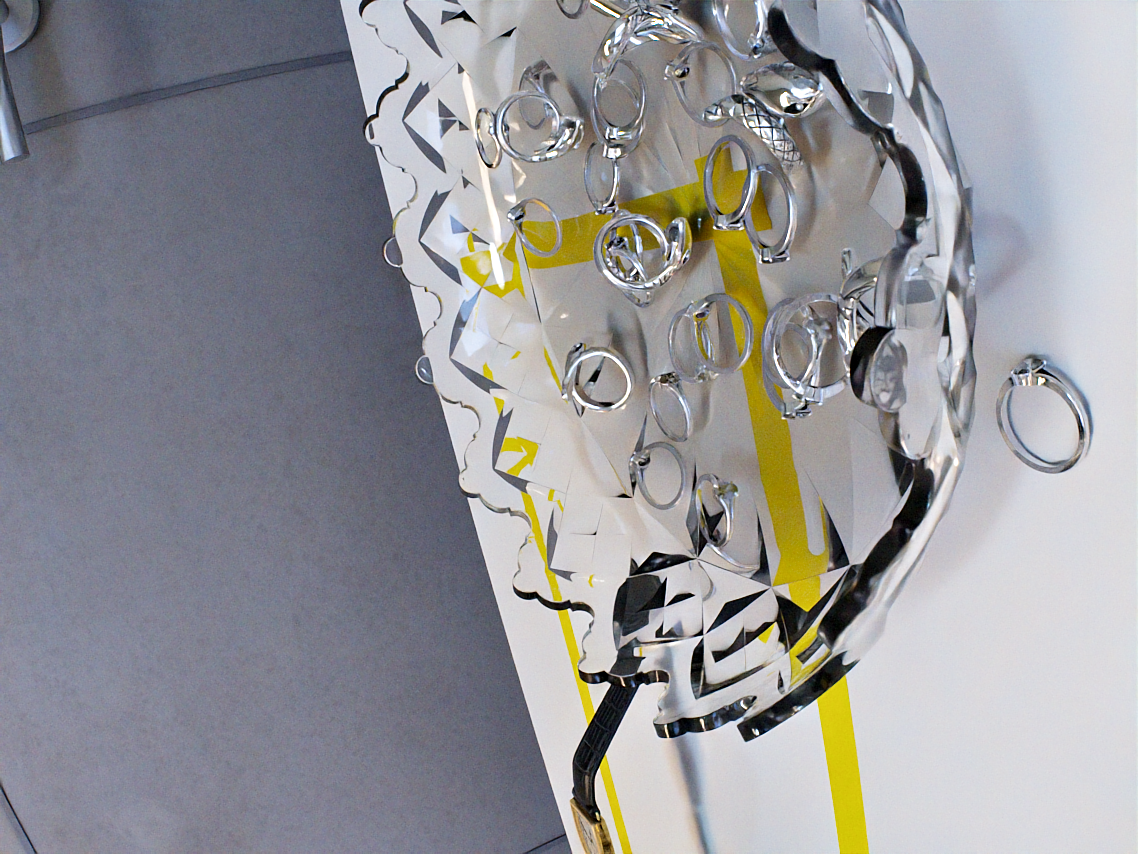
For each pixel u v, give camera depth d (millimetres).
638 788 418
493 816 698
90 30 521
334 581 629
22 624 534
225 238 578
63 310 534
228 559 595
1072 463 141
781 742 273
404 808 664
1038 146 130
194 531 584
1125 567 137
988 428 160
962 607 181
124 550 563
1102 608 144
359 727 644
